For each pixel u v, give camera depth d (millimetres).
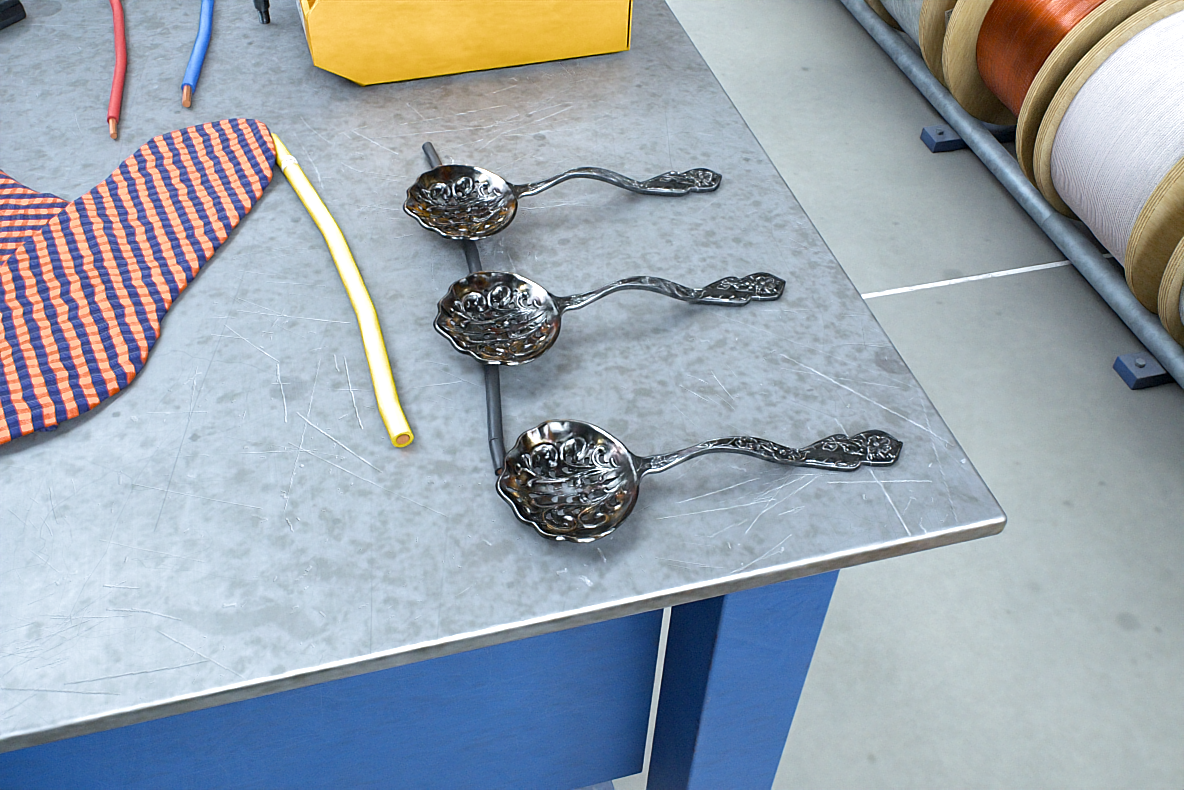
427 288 461
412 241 481
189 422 406
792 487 393
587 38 580
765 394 424
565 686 577
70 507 378
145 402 412
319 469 393
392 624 350
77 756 505
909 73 2163
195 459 394
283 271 465
